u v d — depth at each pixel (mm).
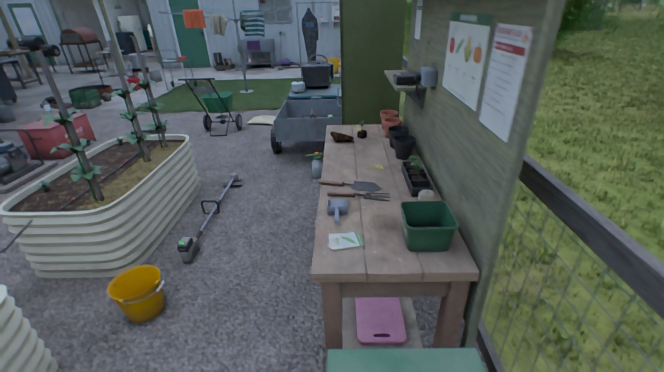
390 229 1343
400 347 1636
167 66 10837
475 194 1165
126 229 2351
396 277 1135
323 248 1249
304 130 3800
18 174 3793
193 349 1865
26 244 2259
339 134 2178
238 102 6727
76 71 10857
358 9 2332
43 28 11673
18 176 3761
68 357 1842
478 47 1111
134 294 2141
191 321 2033
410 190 1578
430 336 1898
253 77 9091
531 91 829
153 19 10195
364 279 1144
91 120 5880
